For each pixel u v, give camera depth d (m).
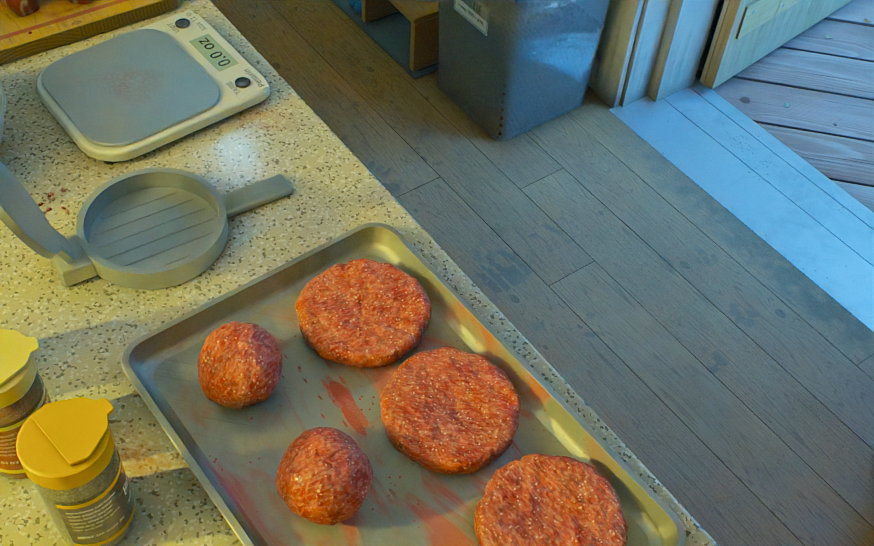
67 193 0.981
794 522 1.809
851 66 2.659
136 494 0.782
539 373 0.872
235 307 0.890
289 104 1.079
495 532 0.750
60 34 1.110
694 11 2.356
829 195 2.338
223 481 0.791
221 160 1.020
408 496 0.791
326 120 2.430
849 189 2.364
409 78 2.544
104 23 1.132
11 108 1.055
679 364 2.019
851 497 1.847
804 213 2.298
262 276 0.898
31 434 0.678
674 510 0.795
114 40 1.097
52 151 1.017
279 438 0.818
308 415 0.833
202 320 0.875
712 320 2.095
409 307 0.884
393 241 0.940
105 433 0.679
